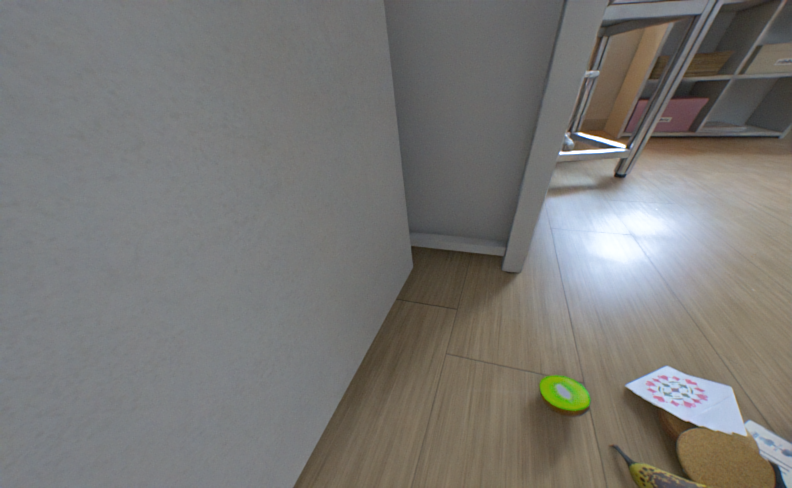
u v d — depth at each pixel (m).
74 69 0.087
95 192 0.096
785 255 0.598
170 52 0.110
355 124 0.251
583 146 1.572
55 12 0.081
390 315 0.504
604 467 0.295
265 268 0.176
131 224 0.107
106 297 0.103
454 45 0.388
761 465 0.267
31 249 0.084
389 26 0.393
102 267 0.101
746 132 1.523
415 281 0.586
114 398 0.111
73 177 0.090
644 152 1.392
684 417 0.308
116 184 0.101
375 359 0.425
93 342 0.102
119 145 0.100
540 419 0.339
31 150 0.081
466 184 0.539
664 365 0.392
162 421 0.130
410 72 0.427
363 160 0.276
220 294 0.149
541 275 0.582
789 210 0.776
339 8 0.203
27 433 0.090
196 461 0.151
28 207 0.083
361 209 0.290
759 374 0.374
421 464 0.305
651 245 0.659
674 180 1.027
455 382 0.386
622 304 0.498
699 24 0.745
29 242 0.084
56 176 0.087
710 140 1.541
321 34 0.190
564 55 0.314
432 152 0.511
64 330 0.094
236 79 0.137
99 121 0.094
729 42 1.442
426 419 0.345
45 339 0.090
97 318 0.102
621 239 0.689
